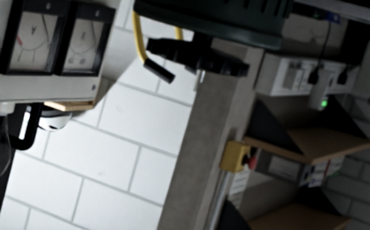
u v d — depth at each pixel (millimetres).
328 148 2858
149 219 3972
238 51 2443
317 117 3409
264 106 2629
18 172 4280
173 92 3874
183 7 823
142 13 854
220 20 815
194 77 3822
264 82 2565
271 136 2626
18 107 1397
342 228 3425
